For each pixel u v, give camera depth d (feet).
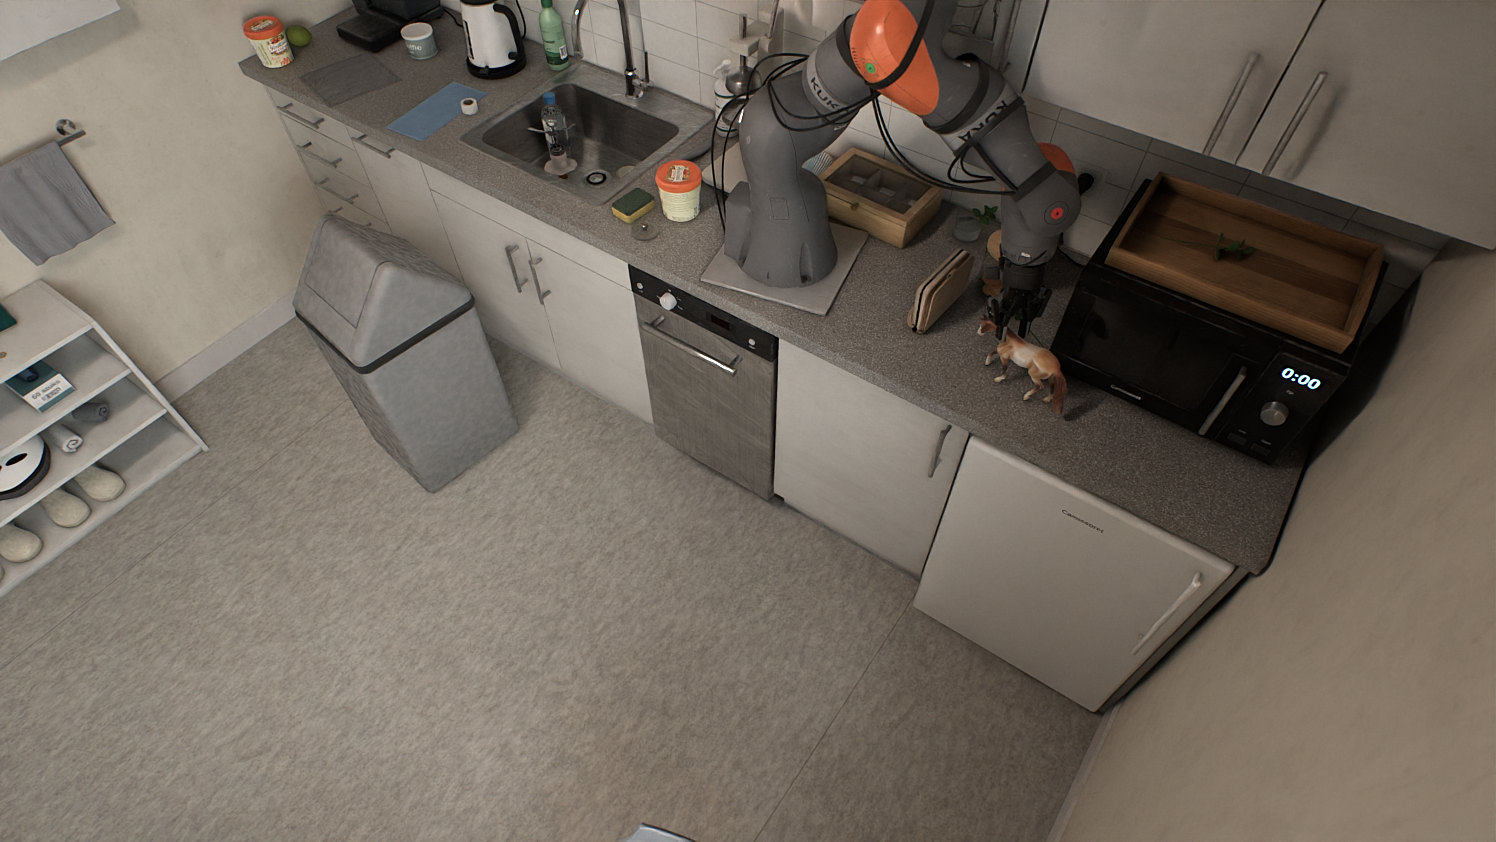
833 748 7.197
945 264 5.927
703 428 8.094
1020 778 7.031
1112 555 5.671
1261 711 3.786
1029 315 5.378
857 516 7.580
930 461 6.386
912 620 7.913
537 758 7.163
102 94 7.691
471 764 7.136
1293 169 4.310
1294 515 5.047
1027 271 5.085
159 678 7.618
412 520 8.631
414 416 7.951
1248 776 3.518
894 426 6.356
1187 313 4.907
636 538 8.481
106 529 8.593
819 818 6.854
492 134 7.782
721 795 6.970
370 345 7.102
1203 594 5.400
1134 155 5.830
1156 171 5.814
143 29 7.718
